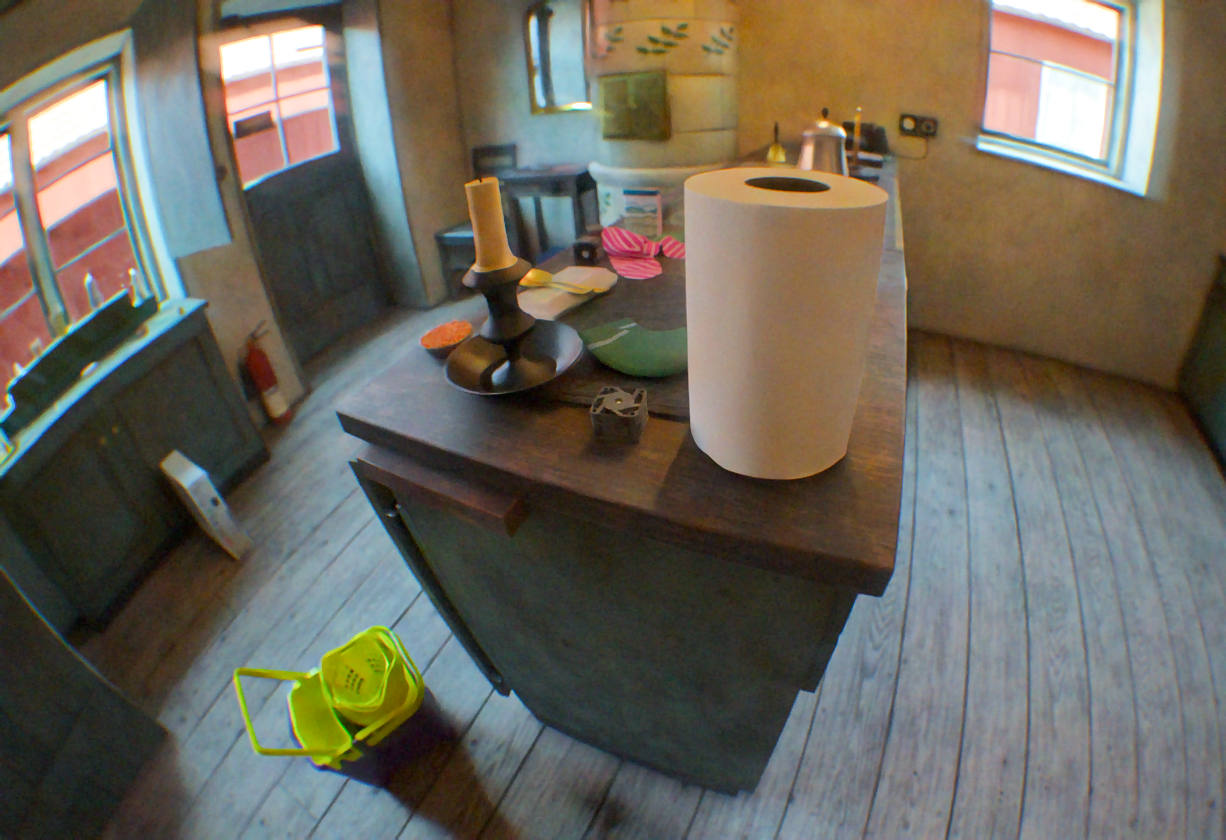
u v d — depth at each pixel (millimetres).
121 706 576
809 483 380
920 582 1296
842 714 1011
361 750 706
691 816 837
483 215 398
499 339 455
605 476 392
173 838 467
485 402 477
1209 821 463
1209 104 1164
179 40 716
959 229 2145
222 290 1595
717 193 287
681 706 607
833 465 395
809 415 344
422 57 2239
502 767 910
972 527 1440
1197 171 1389
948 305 2381
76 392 843
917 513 1507
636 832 806
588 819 826
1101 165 1898
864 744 943
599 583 475
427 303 2890
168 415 1228
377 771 769
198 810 582
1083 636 1068
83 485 858
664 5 1460
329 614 1198
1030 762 819
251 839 590
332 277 2518
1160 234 1665
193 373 1319
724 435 372
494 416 458
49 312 875
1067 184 1787
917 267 2339
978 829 721
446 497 425
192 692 868
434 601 740
